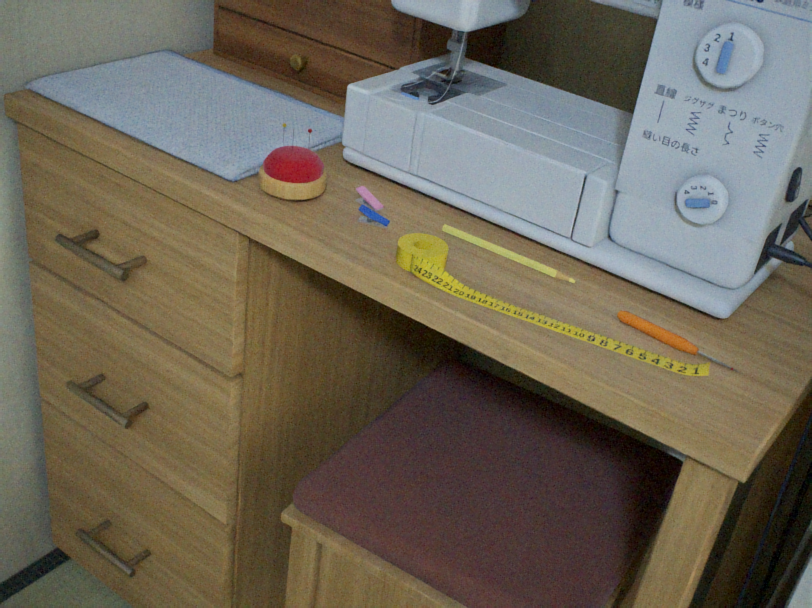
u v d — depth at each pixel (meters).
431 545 0.895
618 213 0.815
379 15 1.033
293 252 0.835
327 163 0.963
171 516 1.128
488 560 0.888
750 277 0.780
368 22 1.045
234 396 0.981
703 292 0.784
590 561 0.903
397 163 0.915
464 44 0.930
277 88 1.128
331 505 0.927
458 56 0.949
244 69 1.170
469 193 0.877
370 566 0.915
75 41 1.083
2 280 1.134
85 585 1.352
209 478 1.052
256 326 0.959
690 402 0.687
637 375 0.708
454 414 1.068
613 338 0.748
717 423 0.669
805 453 1.170
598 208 0.806
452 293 0.774
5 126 1.055
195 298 0.952
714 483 0.683
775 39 0.690
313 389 1.098
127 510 1.185
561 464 1.017
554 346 0.727
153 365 1.038
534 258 0.845
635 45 1.114
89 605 1.324
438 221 0.883
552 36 1.172
